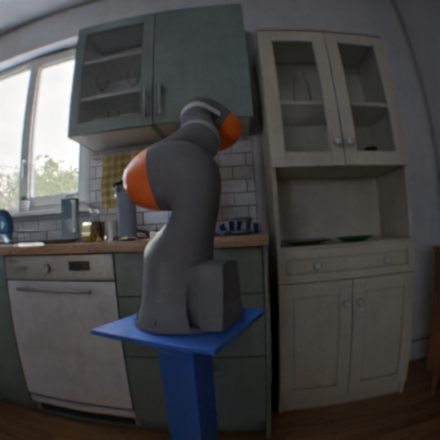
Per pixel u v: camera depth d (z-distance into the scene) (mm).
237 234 1259
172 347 615
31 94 2044
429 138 1759
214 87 1504
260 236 1205
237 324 741
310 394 1385
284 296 1403
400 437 989
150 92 1524
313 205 1772
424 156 1761
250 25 1844
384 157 1382
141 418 1240
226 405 1218
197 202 720
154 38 1545
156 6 1887
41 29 1949
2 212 1620
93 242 1295
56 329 1270
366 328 1383
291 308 1400
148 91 1525
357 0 1799
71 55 2028
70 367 1264
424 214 1757
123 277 1252
